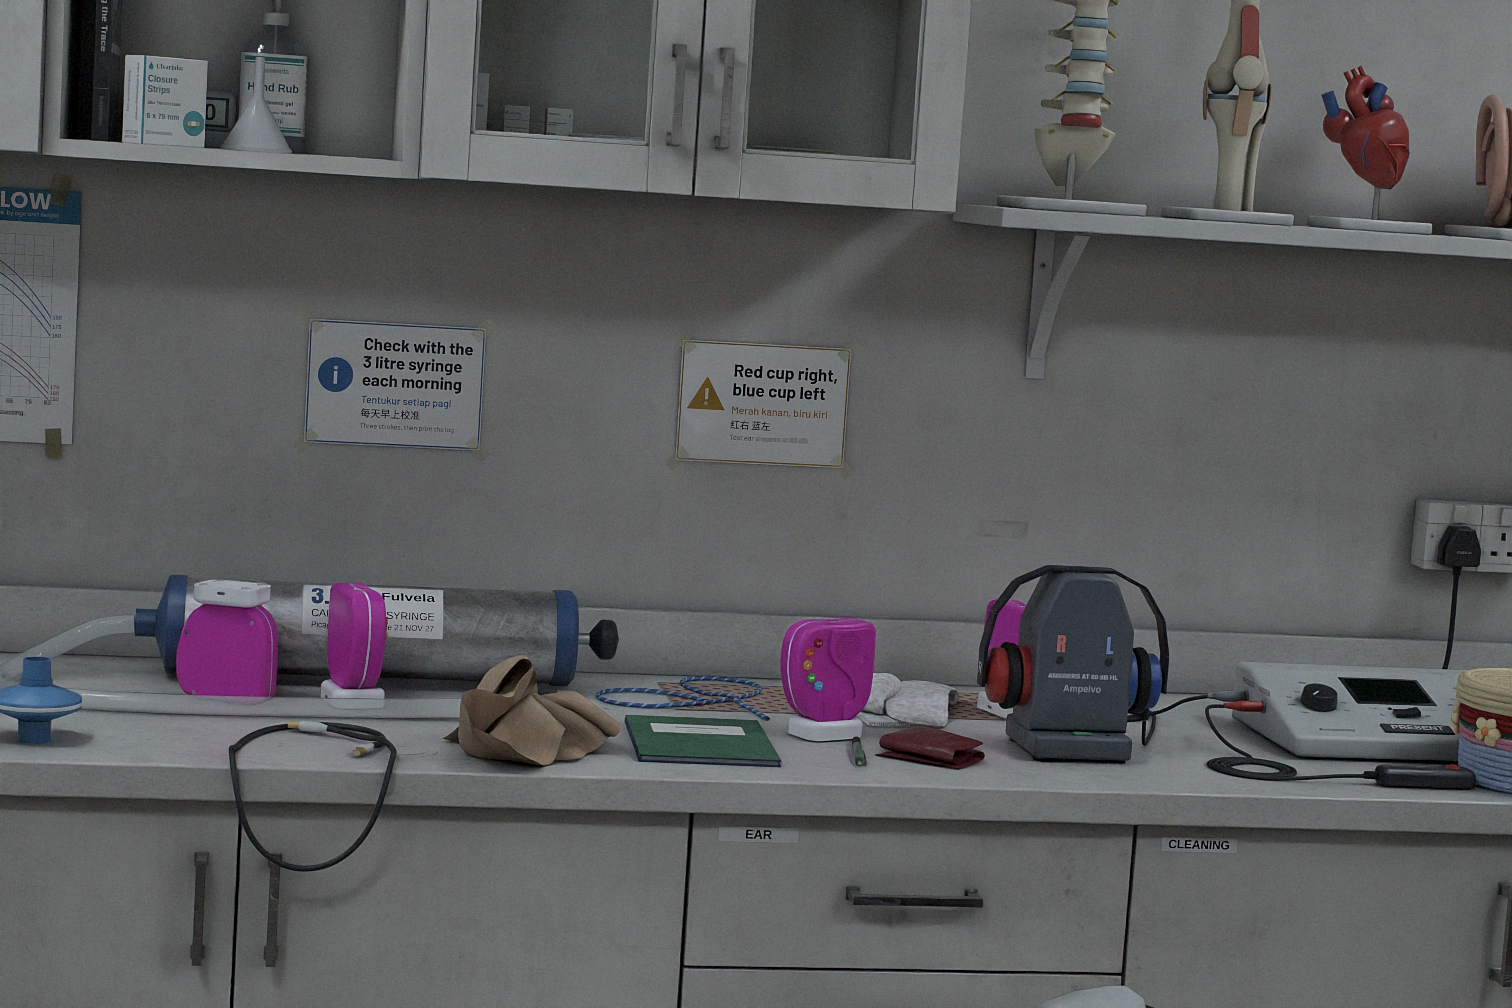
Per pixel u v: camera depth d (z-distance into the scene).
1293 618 3.633
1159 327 3.554
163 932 2.858
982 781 2.989
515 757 2.894
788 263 3.464
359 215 3.370
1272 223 3.391
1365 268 3.590
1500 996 3.116
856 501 3.516
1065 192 3.411
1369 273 3.592
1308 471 3.611
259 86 3.189
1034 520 3.558
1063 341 3.535
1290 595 3.628
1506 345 3.635
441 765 2.892
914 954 2.995
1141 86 3.511
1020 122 3.491
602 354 3.440
